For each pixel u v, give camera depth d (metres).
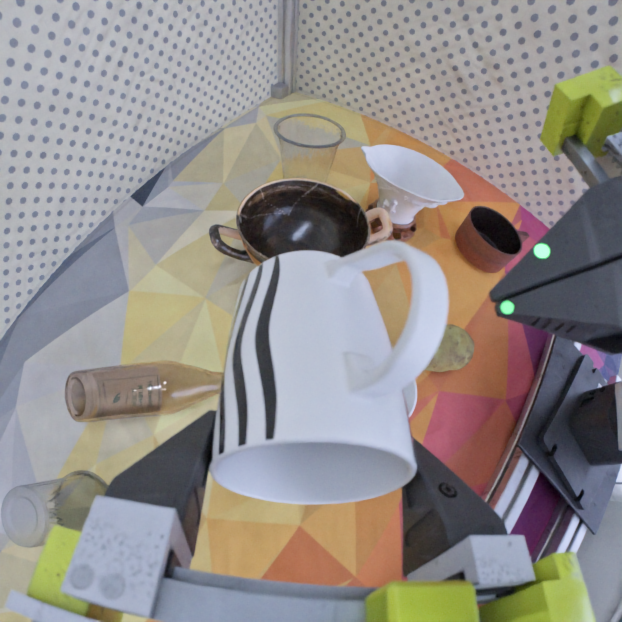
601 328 0.053
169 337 0.378
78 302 0.406
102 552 0.068
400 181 0.304
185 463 0.103
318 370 0.089
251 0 0.233
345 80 0.360
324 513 0.327
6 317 0.403
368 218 0.294
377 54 0.280
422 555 0.089
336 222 0.323
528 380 0.311
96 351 0.389
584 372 0.249
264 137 0.421
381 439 0.080
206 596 0.065
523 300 0.071
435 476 0.098
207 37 0.261
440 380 0.330
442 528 0.081
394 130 0.398
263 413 0.090
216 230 0.294
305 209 0.332
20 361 0.406
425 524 0.093
